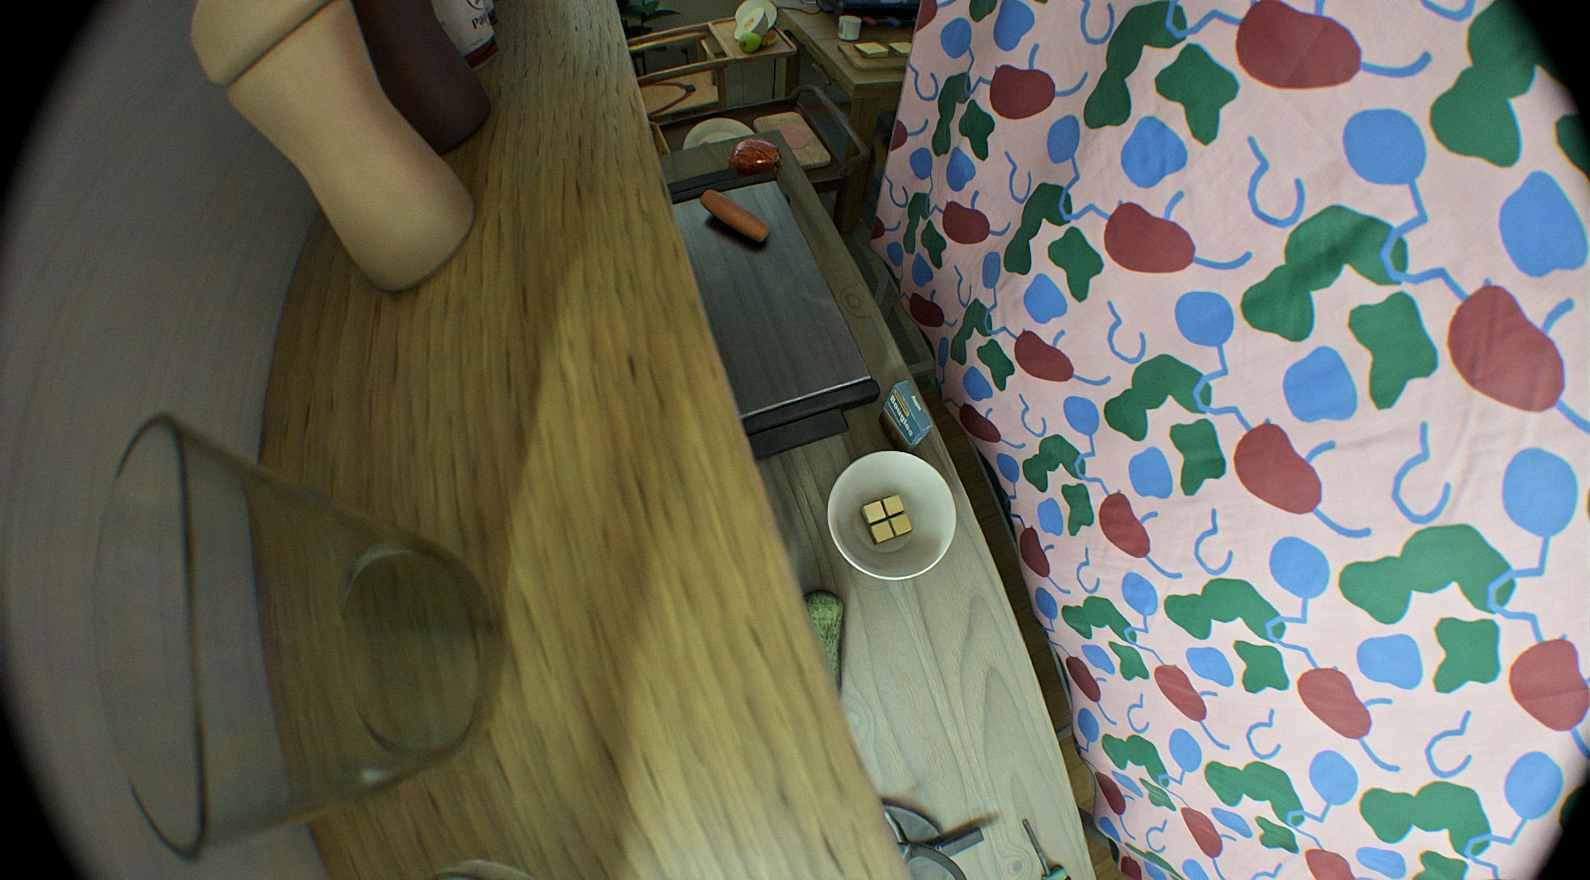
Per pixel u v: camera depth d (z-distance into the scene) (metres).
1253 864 0.237
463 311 0.130
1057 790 0.484
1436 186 0.069
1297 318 0.208
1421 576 0.121
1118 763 0.490
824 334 0.622
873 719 0.516
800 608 0.109
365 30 0.085
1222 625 0.316
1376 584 0.159
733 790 0.094
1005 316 0.533
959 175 0.522
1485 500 0.074
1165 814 0.407
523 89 0.176
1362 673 0.168
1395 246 0.114
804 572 0.569
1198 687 0.364
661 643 0.104
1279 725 0.251
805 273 0.652
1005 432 0.658
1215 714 0.338
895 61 1.221
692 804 0.092
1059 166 0.366
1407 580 0.133
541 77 0.179
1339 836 0.139
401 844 0.076
